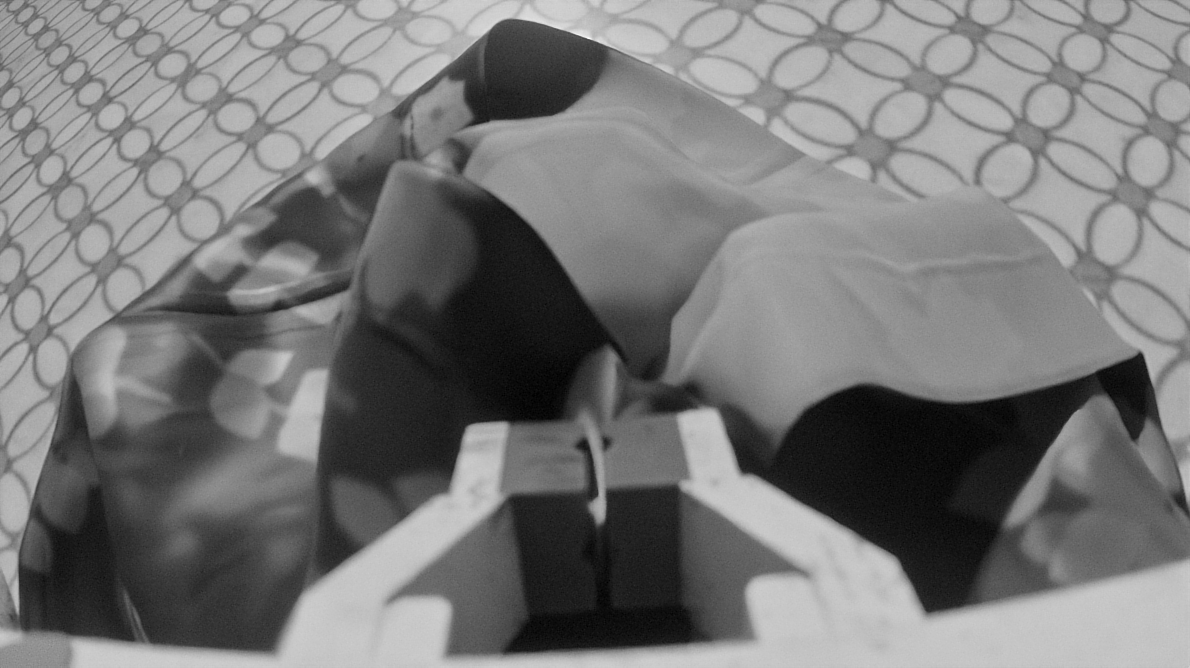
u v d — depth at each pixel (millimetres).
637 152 122
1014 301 112
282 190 187
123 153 235
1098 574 91
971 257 115
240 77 242
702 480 78
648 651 93
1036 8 192
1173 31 179
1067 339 109
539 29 194
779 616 57
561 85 202
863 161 172
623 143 124
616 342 106
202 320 163
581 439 88
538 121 128
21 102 280
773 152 172
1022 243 118
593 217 111
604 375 103
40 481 143
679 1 216
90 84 269
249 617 112
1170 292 139
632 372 112
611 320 109
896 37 193
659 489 79
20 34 324
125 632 140
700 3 214
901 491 111
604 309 109
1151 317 137
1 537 163
